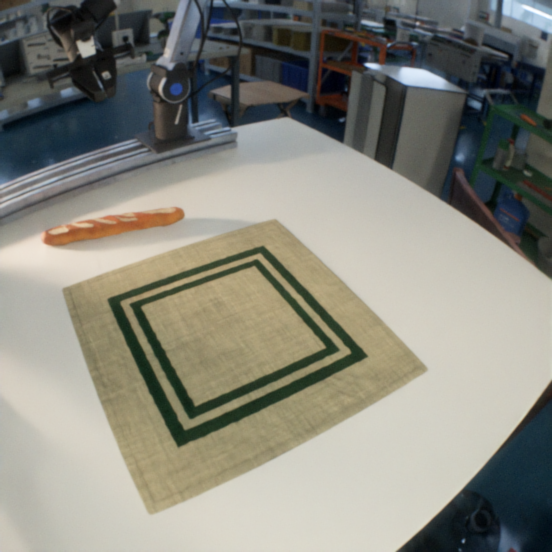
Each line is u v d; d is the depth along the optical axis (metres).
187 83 0.747
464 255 0.654
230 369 0.490
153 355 0.502
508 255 0.663
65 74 0.550
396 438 0.426
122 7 5.845
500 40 4.855
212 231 0.680
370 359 0.501
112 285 0.589
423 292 0.586
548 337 0.525
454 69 3.486
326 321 0.543
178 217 0.679
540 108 1.758
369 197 0.770
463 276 0.615
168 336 0.524
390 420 0.442
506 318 0.552
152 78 0.765
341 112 3.740
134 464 0.405
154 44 2.401
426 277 0.610
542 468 1.266
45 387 0.467
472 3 10.077
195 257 0.631
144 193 0.770
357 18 3.166
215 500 0.382
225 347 0.513
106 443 0.421
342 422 0.442
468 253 0.659
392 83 1.783
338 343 0.518
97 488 0.385
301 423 0.441
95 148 3.103
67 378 0.477
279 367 0.493
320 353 0.507
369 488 0.388
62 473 0.393
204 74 4.771
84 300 0.568
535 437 1.365
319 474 0.401
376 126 1.891
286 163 0.860
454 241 0.681
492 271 0.628
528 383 0.469
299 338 0.523
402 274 0.613
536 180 1.853
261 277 0.601
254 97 2.757
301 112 3.670
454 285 0.599
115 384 0.473
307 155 0.893
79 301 0.566
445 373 0.485
